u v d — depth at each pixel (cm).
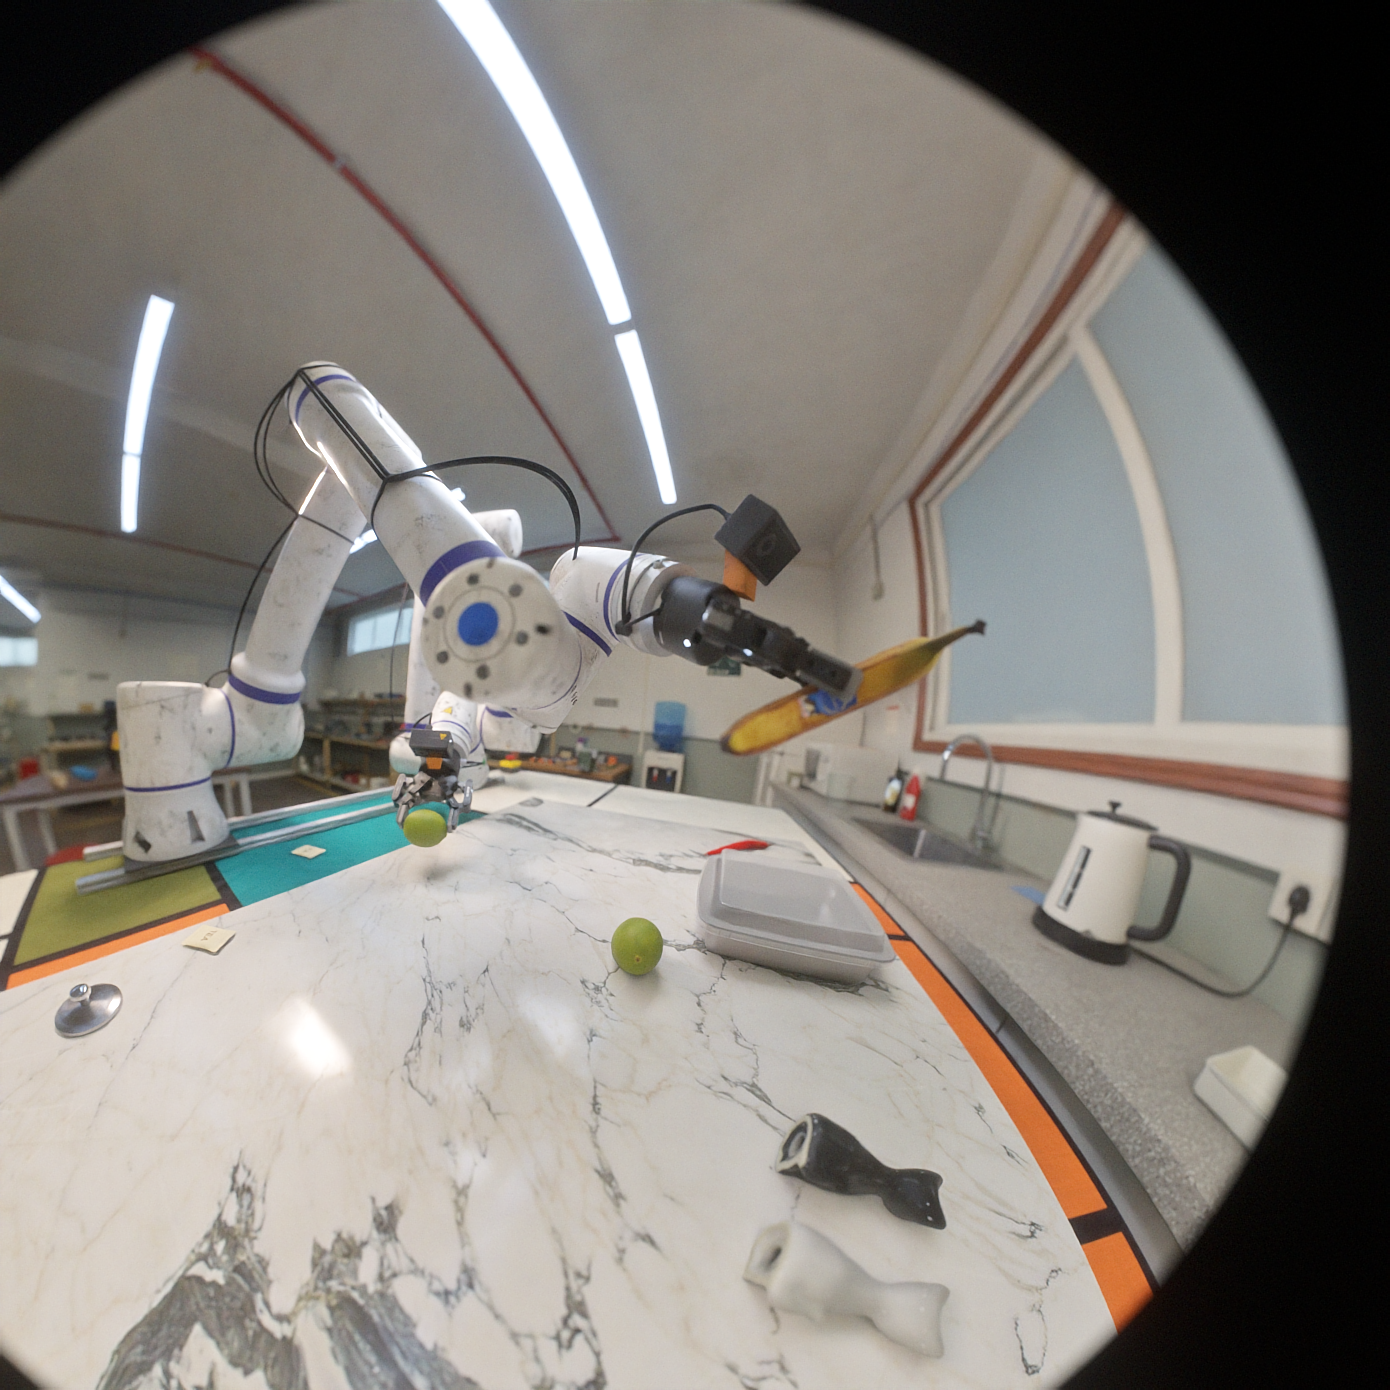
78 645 161.9
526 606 18.3
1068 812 28.3
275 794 347.6
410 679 73.6
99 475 70.4
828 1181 7.2
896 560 105.7
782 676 21.9
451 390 105.6
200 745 38.5
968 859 54.7
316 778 420.6
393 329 67.1
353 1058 17.9
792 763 175.0
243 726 46.2
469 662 19.5
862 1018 20.4
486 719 104.9
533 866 57.8
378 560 304.7
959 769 72.5
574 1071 19.8
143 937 20.3
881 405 64.1
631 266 44.0
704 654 25.1
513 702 23.0
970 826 63.9
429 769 56.4
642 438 134.7
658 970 32.0
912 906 39.1
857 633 160.7
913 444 65.1
